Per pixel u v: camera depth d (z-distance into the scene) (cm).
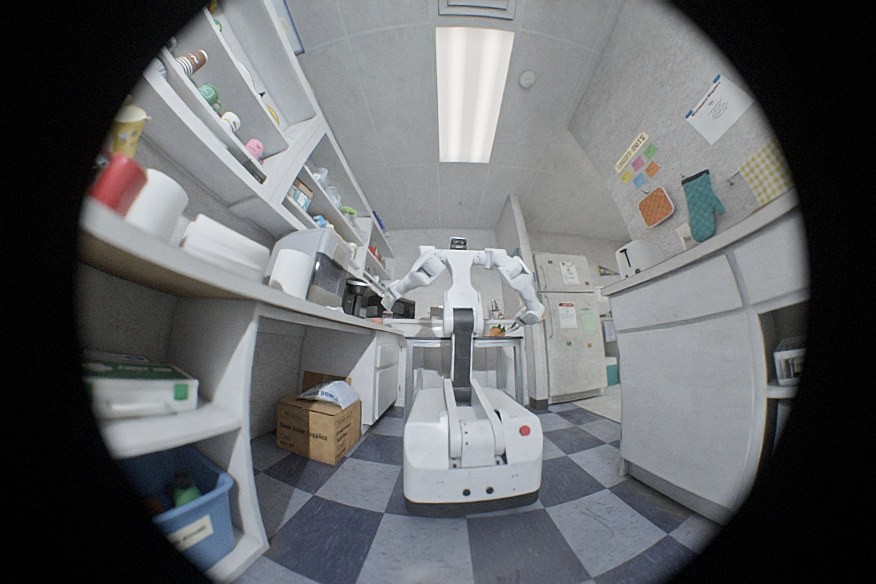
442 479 42.2
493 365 165.0
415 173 184.2
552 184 185.4
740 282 15.3
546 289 172.3
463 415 76.6
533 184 189.9
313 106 68.2
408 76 90.1
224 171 39.6
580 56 59.3
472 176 187.2
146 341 21.7
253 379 70.2
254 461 45.1
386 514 39.2
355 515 36.4
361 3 37.7
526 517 36.0
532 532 29.4
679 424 25.7
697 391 23.4
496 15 47.2
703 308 25.5
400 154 159.7
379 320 127.8
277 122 53.0
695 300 28.1
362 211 171.2
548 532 27.9
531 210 235.1
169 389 15.0
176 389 16.4
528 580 14.4
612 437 69.5
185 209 35.4
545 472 57.7
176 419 13.6
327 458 62.1
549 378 146.4
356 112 113.3
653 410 36.3
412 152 158.1
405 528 34.2
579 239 279.6
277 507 28.9
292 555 15.4
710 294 23.5
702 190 31.9
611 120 71.8
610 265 263.0
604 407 112.3
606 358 178.5
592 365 146.5
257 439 60.9
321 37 52.1
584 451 65.6
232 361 29.5
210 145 27.4
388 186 201.4
